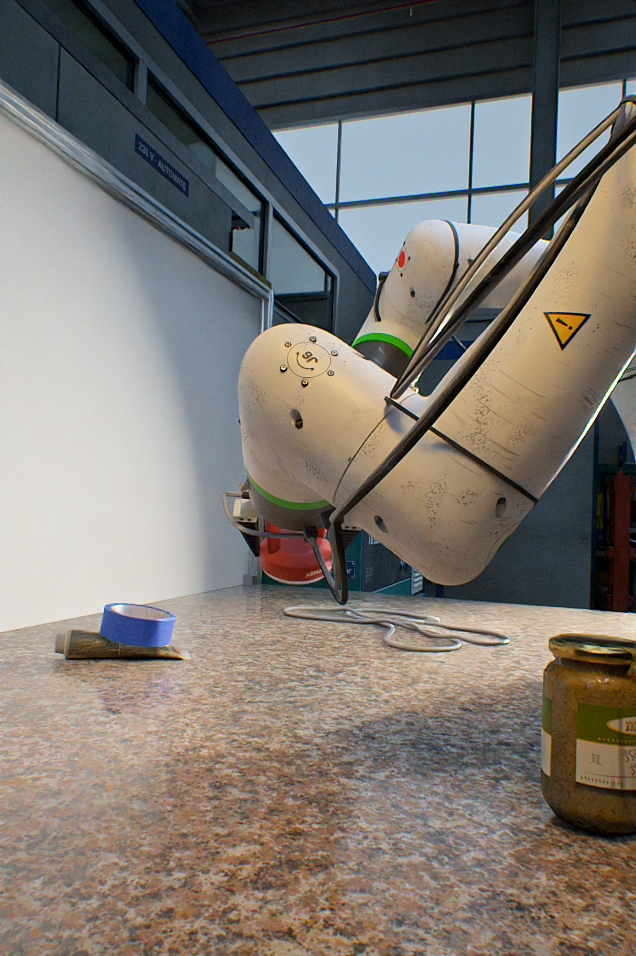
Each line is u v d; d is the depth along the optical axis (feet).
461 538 1.558
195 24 39.510
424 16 35.181
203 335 5.606
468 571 1.614
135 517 4.791
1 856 1.385
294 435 1.666
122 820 1.557
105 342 4.441
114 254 4.508
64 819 1.553
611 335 1.515
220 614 4.574
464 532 1.554
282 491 1.923
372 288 17.802
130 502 4.732
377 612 4.957
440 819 1.627
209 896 1.269
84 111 5.008
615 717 1.544
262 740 2.125
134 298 4.721
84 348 4.253
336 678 2.949
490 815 1.661
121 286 4.584
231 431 6.105
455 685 2.914
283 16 37.591
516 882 1.363
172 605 4.898
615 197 1.501
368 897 1.287
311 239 13.473
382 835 1.534
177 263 5.218
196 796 1.699
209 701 2.526
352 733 2.227
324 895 1.287
